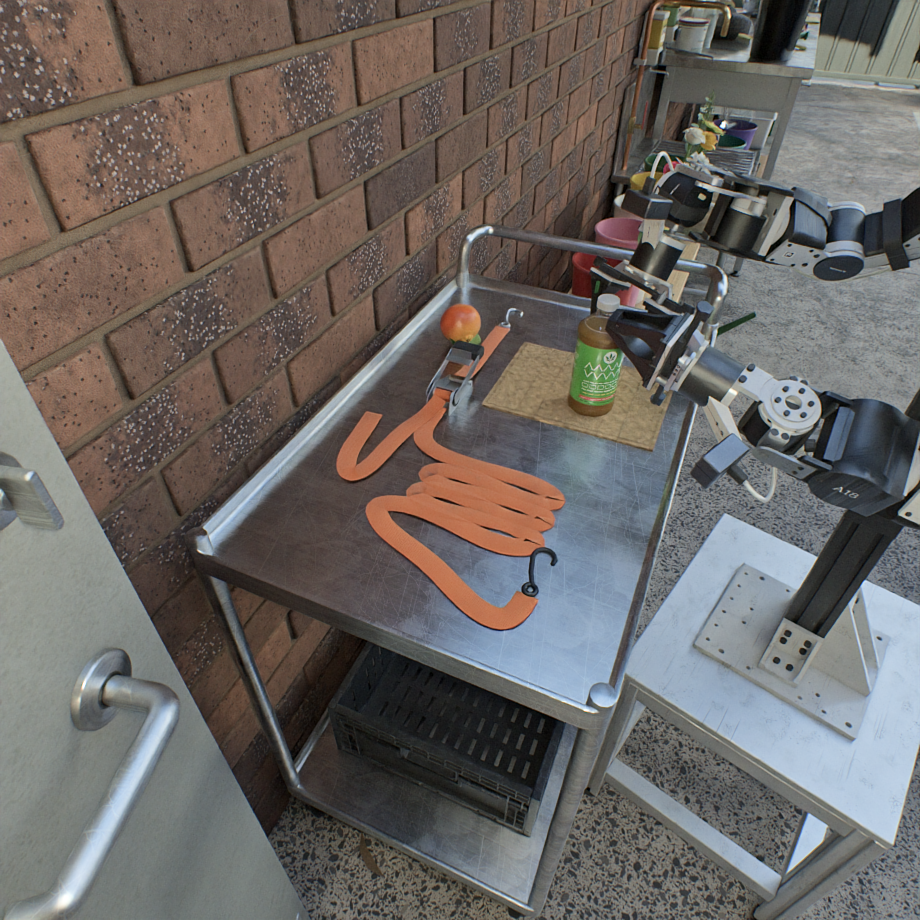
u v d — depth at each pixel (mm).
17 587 339
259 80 677
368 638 665
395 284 1093
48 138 495
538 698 600
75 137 514
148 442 675
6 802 350
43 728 372
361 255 966
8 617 336
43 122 494
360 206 924
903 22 6086
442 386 975
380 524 768
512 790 1013
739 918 1166
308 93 755
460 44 1069
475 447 883
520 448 883
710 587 1140
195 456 749
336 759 1201
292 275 822
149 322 633
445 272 1289
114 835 350
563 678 624
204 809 592
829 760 913
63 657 381
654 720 1444
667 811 1171
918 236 753
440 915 1162
